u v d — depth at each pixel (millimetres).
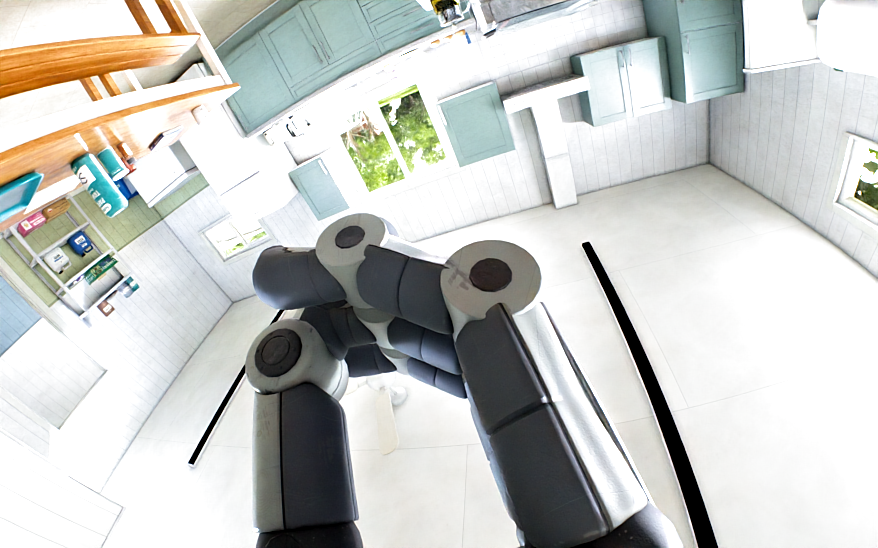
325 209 3470
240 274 4673
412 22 2053
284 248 92
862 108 1028
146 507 2074
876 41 75
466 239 3577
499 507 1376
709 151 2843
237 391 2973
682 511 1034
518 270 70
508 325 61
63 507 978
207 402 3026
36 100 1110
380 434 1665
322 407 90
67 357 3257
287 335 99
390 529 1460
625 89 2379
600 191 3306
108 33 1120
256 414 87
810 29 1024
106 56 808
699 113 2628
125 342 3248
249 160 2759
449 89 2841
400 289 76
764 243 1848
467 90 2791
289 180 3256
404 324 103
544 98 2433
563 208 3314
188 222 4096
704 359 1493
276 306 90
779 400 1139
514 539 1234
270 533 66
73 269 2765
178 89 1151
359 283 82
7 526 710
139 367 3350
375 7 1993
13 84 544
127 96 913
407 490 1612
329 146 3298
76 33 939
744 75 1911
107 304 2918
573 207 3254
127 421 3007
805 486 838
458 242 3593
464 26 2018
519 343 58
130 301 3422
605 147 3032
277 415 83
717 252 1996
